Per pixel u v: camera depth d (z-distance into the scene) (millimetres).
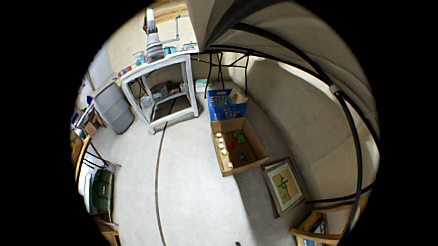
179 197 466
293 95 575
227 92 934
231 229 366
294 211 404
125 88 294
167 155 643
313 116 438
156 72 1148
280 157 700
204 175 583
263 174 587
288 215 393
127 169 486
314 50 56
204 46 396
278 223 368
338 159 253
